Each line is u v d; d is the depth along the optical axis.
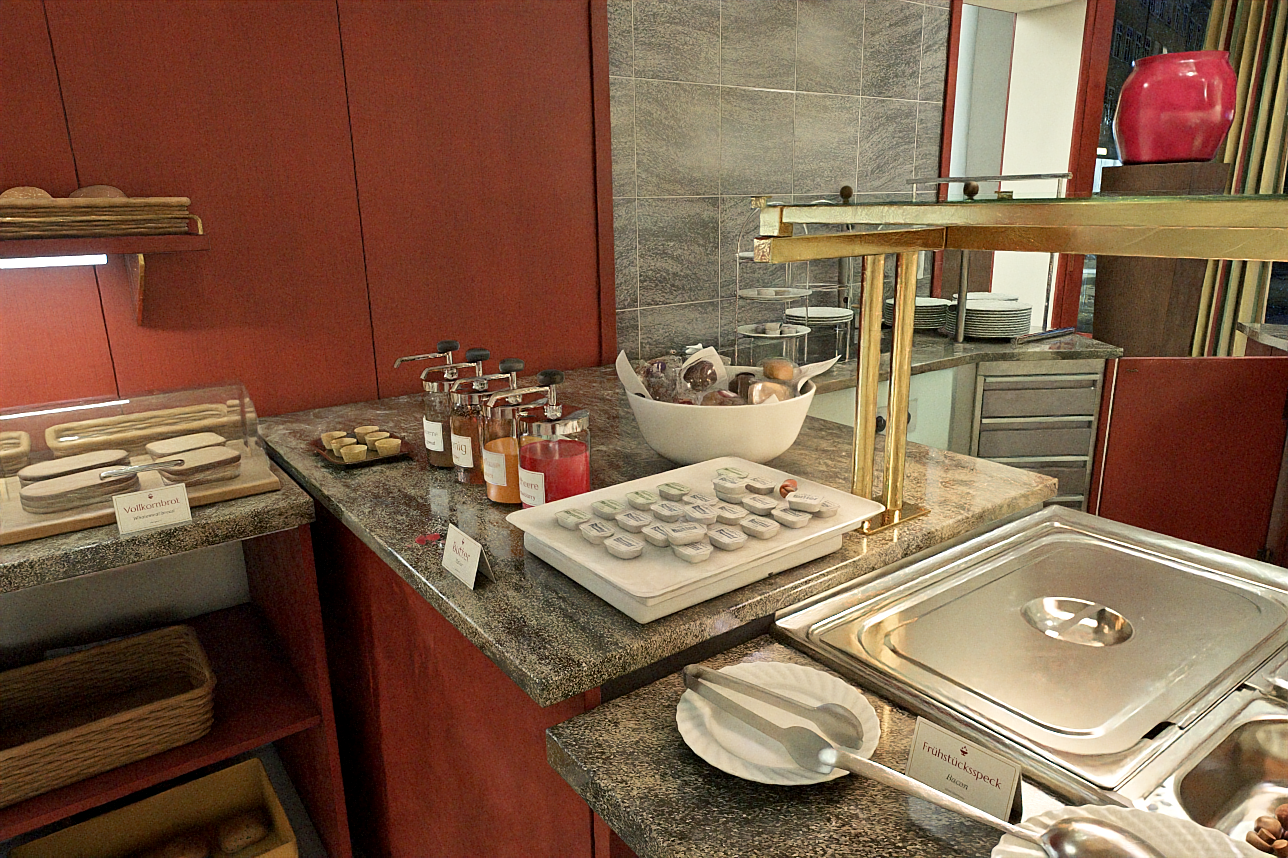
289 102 1.744
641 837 0.689
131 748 1.330
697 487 1.183
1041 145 3.648
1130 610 0.994
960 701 0.827
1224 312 4.462
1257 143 4.263
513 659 0.844
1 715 1.431
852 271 2.891
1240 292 4.468
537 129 2.086
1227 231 0.873
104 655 1.510
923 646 0.923
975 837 0.663
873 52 2.738
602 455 1.506
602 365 2.327
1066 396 2.475
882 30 2.743
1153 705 0.816
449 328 2.052
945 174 3.066
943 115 3.007
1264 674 0.837
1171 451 2.512
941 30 2.915
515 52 2.013
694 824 0.682
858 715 0.794
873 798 0.707
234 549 1.842
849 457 1.467
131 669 1.538
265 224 1.762
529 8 2.012
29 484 1.297
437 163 1.953
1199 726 0.784
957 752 0.701
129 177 1.606
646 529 1.002
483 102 1.990
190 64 1.629
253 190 1.736
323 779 1.546
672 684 0.878
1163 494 2.548
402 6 1.839
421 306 1.999
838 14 2.613
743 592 0.973
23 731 1.423
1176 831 0.641
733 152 2.473
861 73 2.725
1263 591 1.035
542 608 0.945
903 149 2.922
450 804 1.251
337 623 1.638
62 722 1.445
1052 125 3.596
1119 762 0.730
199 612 1.825
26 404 1.582
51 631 1.667
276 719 1.448
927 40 2.883
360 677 1.562
